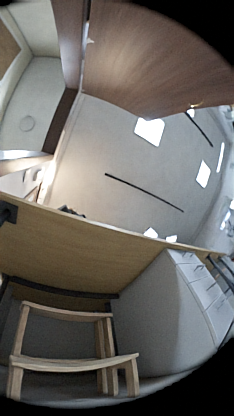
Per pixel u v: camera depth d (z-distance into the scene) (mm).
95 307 825
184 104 536
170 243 516
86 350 479
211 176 2030
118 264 557
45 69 1348
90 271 576
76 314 365
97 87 996
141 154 2009
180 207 2431
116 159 2071
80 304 782
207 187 2172
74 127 1869
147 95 759
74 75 865
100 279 611
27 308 327
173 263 421
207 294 189
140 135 1835
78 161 2103
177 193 2287
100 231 472
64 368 91
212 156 1795
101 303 783
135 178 2196
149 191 2290
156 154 1985
